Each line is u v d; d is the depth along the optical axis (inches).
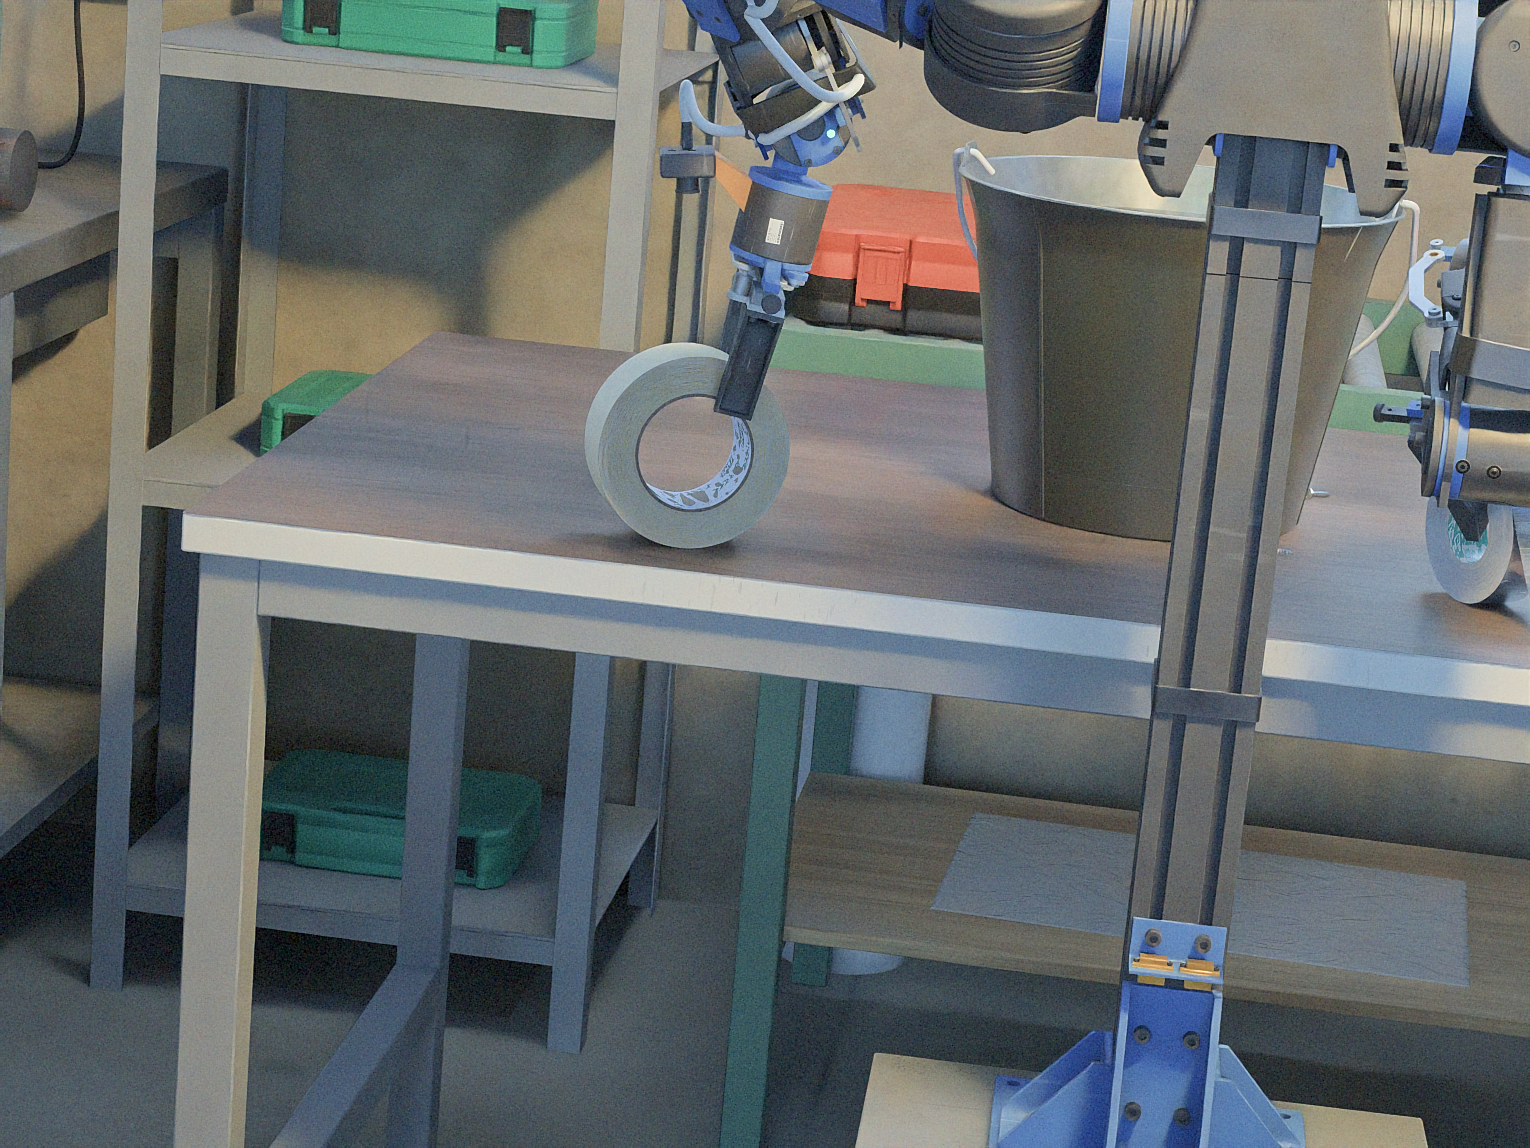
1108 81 74.72
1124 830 137.97
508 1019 137.95
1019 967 122.51
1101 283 91.39
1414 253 95.23
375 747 153.88
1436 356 79.42
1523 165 74.27
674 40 144.45
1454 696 84.08
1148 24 74.23
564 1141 126.69
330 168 147.91
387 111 146.96
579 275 147.42
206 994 90.91
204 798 89.60
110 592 133.33
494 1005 139.37
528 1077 132.27
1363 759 147.41
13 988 136.73
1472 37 73.55
